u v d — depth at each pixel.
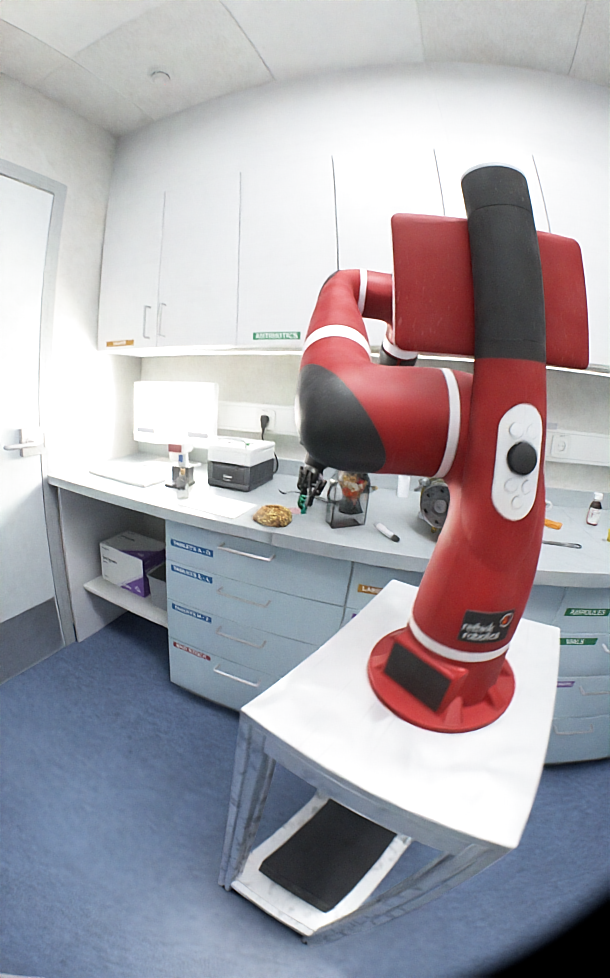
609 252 0.592
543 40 0.373
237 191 1.177
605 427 0.880
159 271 1.378
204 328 1.302
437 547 0.345
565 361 0.283
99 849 0.527
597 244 0.611
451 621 0.291
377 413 0.362
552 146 0.617
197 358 1.723
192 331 1.328
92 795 0.730
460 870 0.110
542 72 0.520
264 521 0.974
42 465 1.378
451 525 0.331
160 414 1.641
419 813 0.164
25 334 1.247
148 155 1.377
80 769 0.828
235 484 1.295
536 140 0.643
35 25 0.624
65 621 1.495
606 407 0.872
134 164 1.420
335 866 0.382
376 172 0.935
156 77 0.993
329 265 1.060
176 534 1.128
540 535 0.275
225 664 1.093
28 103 0.989
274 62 0.933
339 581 0.883
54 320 1.375
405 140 0.879
